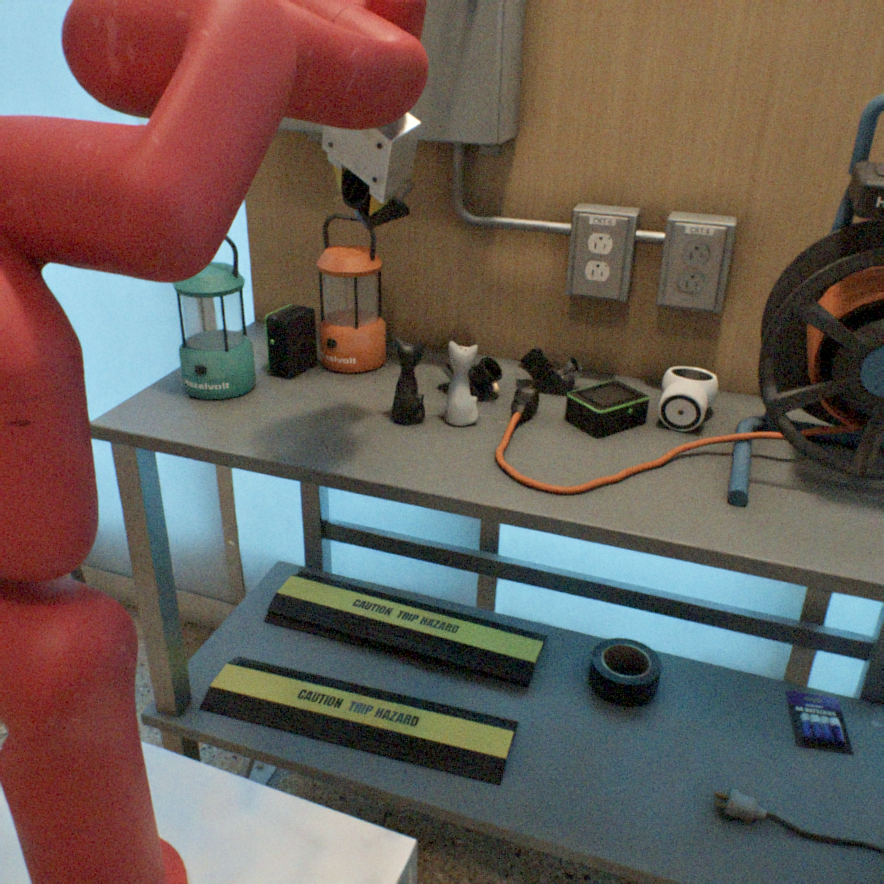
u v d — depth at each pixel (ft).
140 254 1.523
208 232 1.606
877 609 4.787
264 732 4.483
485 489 3.361
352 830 2.534
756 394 4.195
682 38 3.660
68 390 1.645
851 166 3.194
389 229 4.482
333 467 3.494
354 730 4.451
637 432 3.818
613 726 4.560
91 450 1.769
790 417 3.980
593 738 4.484
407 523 5.652
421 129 3.813
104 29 1.679
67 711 1.789
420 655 4.991
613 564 5.248
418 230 4.430
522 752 4.394
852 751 4.433
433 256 4.462
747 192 3.828
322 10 2.415
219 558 6.380
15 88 5.262
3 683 1.759
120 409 3.936
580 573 5.202
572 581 5.179
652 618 5.317
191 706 4.635
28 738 1.799
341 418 3.892
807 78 3.568
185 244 1.558
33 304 1.597
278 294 4.878
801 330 3.547
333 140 3.106
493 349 4.569
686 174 3.882
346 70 2.182
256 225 4.739
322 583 5.418
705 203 3.906
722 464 3.572
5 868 2.407
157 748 2.794
